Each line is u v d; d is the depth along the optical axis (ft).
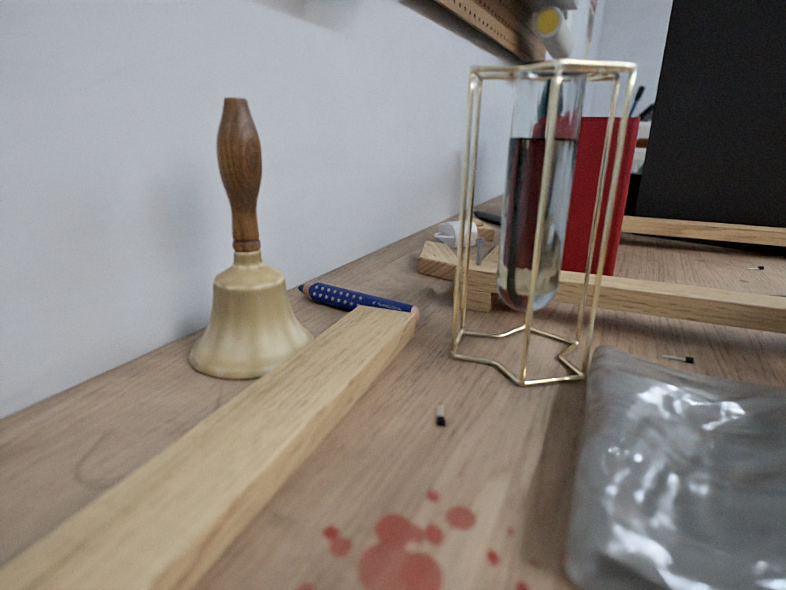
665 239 2.390
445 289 1.565
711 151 2.197
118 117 0.959
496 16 2.889
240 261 1.011
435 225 2.608
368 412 0.878
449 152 2.729
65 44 0.852
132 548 0.513
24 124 0.814
